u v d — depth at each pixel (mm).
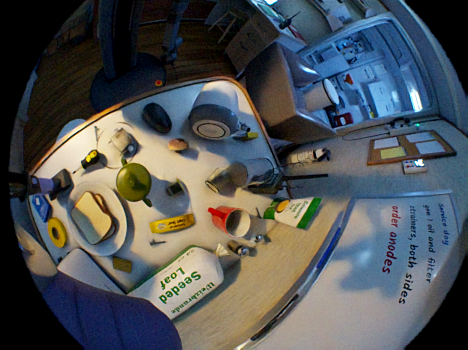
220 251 351
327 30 803
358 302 142
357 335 76
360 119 2559
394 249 180
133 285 256
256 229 512
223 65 1340
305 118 808
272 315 182
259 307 255
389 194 324
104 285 167
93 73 562
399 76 1091
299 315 188
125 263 252
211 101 310
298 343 124
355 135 1128
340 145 1086
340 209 449
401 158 410
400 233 197
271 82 853
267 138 563
